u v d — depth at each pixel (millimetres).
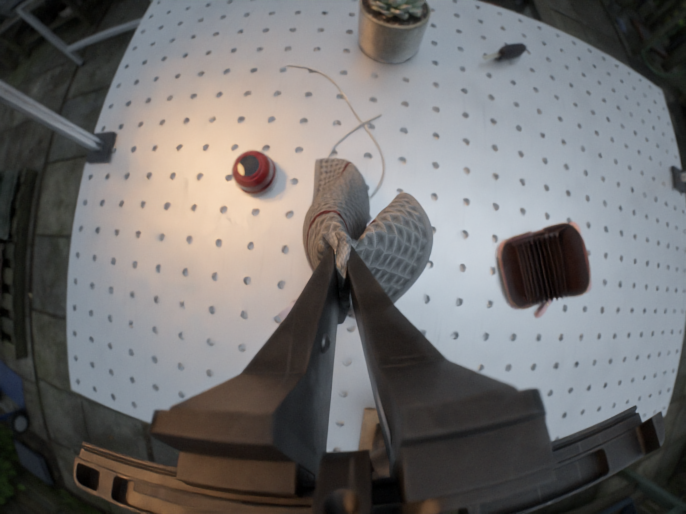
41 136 1317
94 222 452
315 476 74
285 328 84
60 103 1330
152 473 60
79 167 1303
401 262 164
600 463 51
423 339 76
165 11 481
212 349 441
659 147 465
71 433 1209
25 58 1349
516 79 469
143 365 438
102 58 1349
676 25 1215
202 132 461
